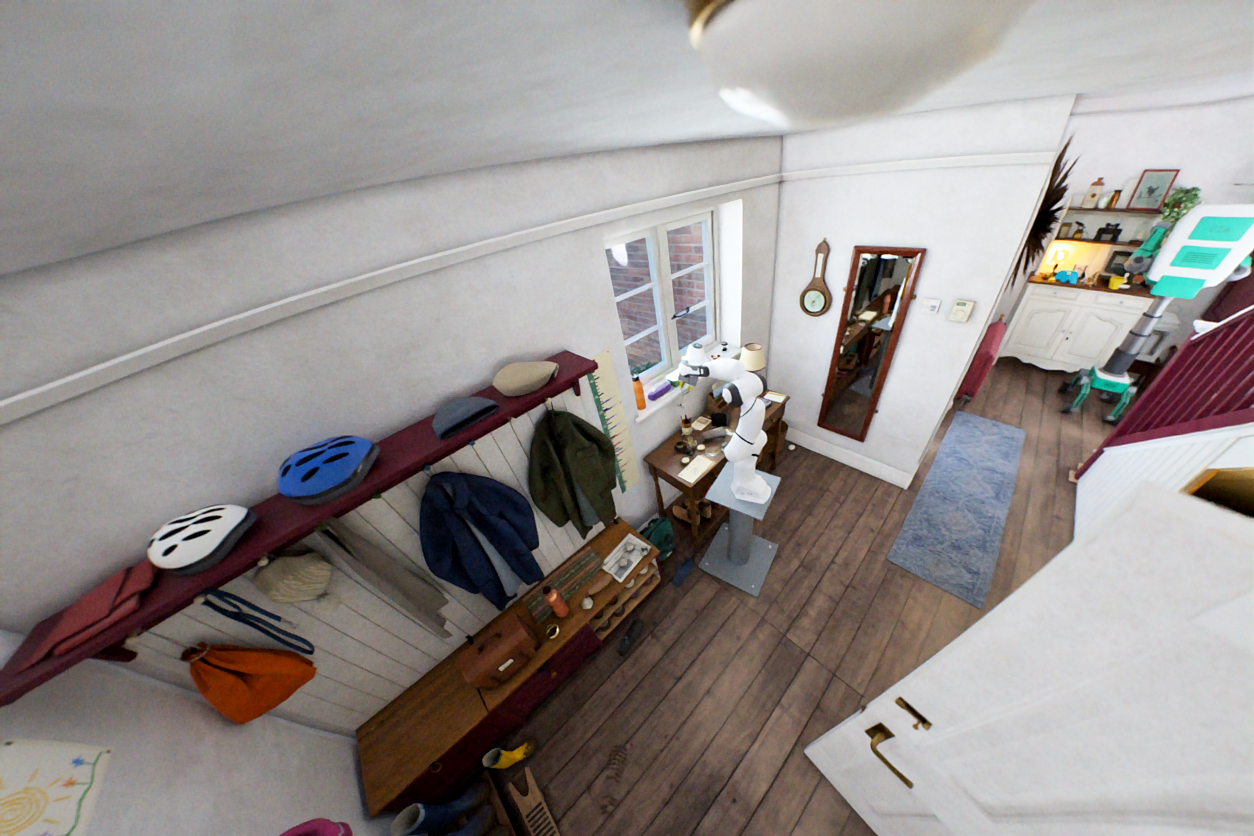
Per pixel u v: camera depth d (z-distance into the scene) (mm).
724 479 1960
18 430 590
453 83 346
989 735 555
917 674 641
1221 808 301
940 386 2043
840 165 1825
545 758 1635
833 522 2455
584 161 1234
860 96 228
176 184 390
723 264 2250
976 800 656
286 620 1061
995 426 2909
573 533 2007
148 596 712
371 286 948
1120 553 299
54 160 235
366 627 1323
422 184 942
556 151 1030
